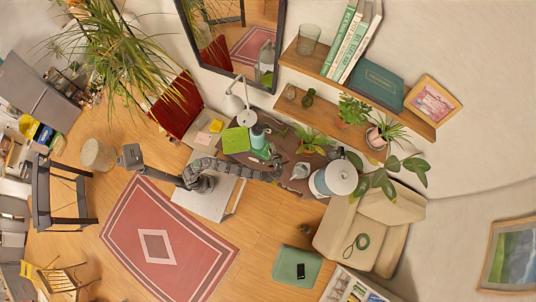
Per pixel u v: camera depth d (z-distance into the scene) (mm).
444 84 378
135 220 1631
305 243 1592
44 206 923
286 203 1750
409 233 1075
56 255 1267
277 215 1704
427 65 376
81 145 1981
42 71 1401
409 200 965
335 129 747
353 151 1099
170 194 1768
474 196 601
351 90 462
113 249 1470
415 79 446
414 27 315
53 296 904
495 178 413
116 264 1405
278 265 1234
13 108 1000
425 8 250
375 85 444
